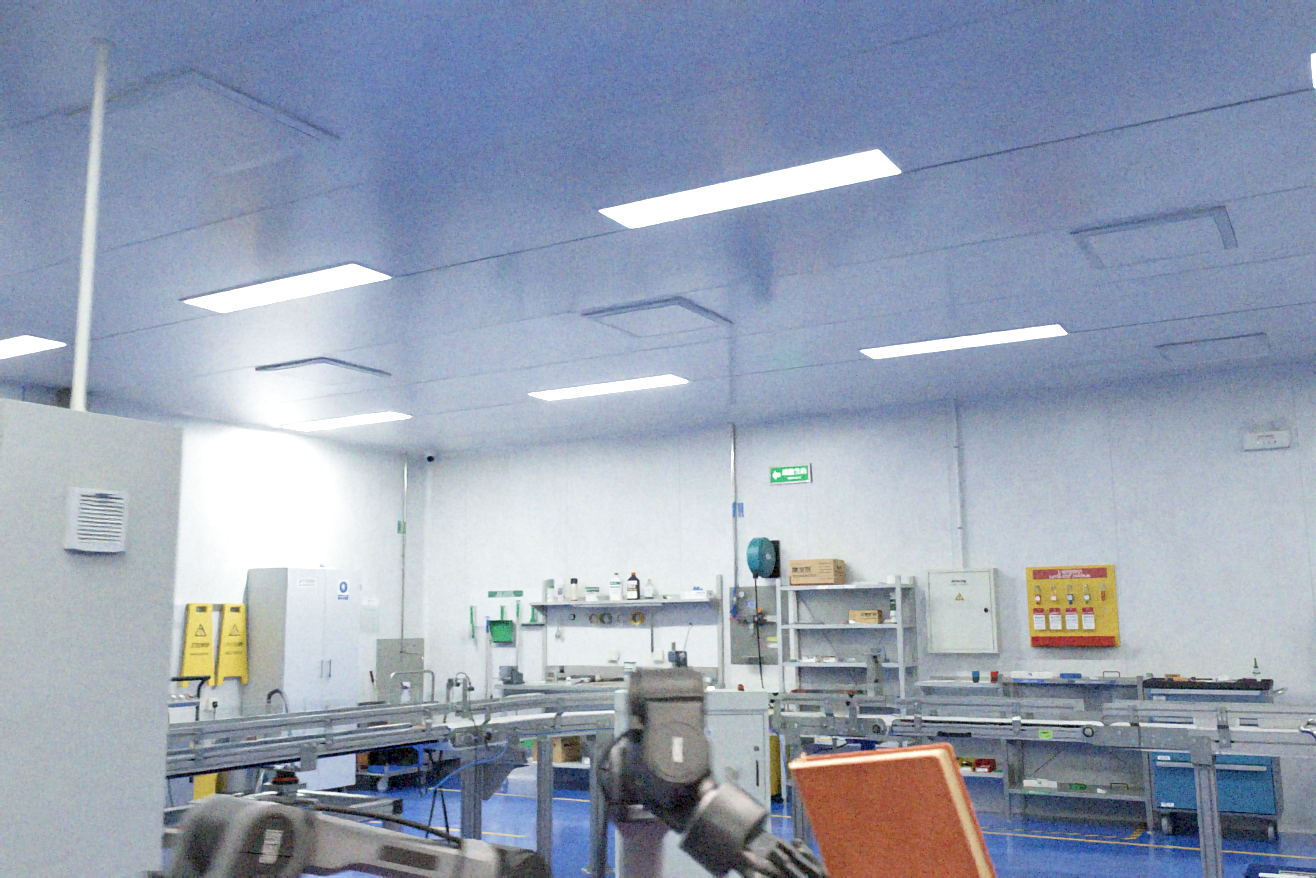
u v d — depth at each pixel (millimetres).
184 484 9017
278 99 3697
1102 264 5460
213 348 6980
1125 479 8194
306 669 9308
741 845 1004
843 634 9081
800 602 9295
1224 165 4319
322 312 6207
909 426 9034
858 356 7372
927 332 6776
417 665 11032
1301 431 7686
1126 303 6198
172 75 3527
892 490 9035
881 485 9085
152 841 3010
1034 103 3783
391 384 8074
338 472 10413
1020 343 7070
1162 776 7327
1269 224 4974
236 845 861
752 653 9439
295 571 9302
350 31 3279
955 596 8553
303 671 9280
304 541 10002
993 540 8598
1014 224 4940
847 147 4119
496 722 5947
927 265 5497
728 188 4469
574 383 8106
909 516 8940
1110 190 4559
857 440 9234
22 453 2806
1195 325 6680
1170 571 7971
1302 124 3966
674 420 9628
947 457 8852
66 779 2827
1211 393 7989
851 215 4809
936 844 920
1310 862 6488
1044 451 8498
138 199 4545
